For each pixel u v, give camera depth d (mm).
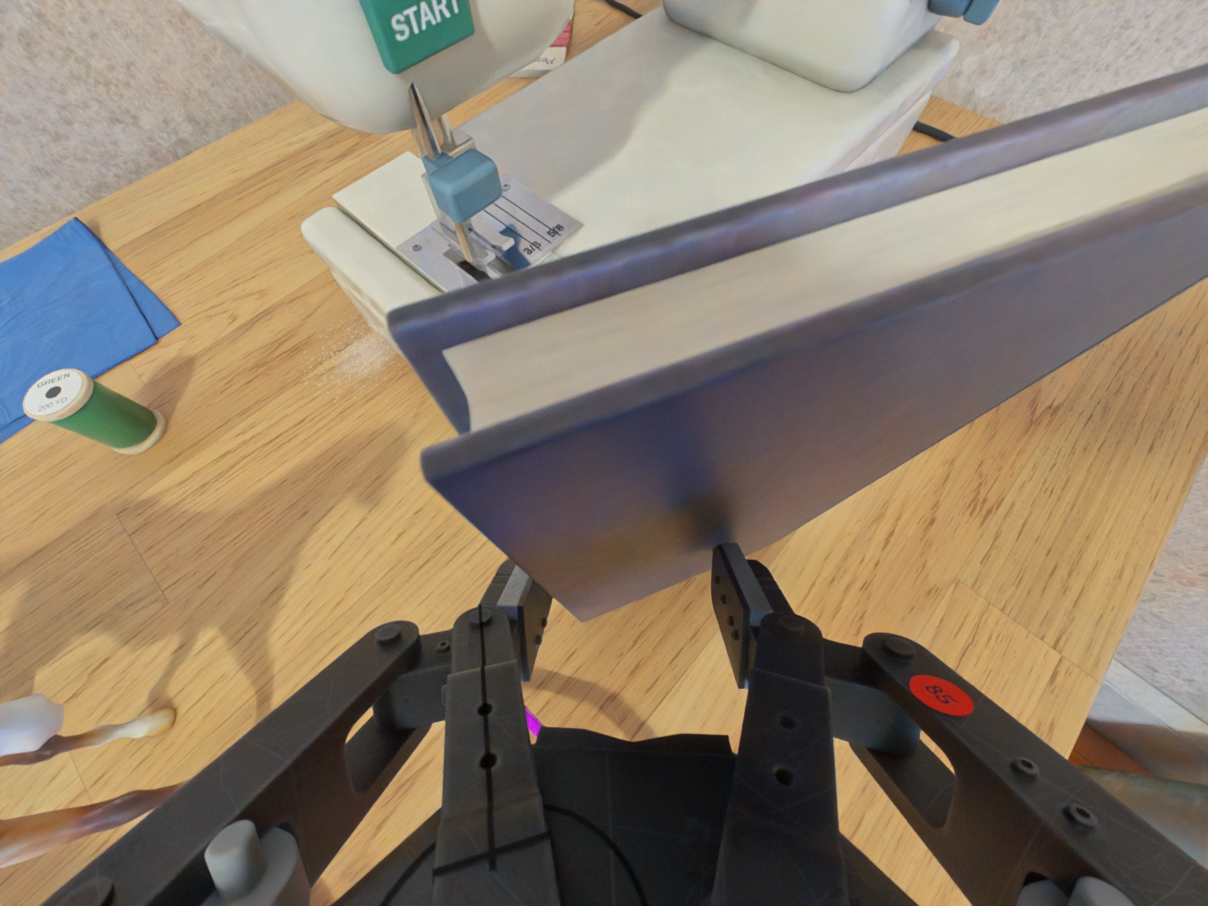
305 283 308
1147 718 697
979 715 70
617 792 61
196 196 350
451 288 189
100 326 295
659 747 68
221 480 249
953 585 215
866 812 180
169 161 389
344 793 76
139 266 320
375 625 215
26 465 256
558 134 231
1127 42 307
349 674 83
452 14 88
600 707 198
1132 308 60
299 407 267
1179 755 702
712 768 64
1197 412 248
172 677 208
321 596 221
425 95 99
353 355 282
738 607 104
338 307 298
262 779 63
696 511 73
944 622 208
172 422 265
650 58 257
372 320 243
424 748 194
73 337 291
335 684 80
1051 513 228
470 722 66
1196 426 245
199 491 247
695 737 70
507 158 224
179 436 261
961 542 223
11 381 279
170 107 370
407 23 84
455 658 86
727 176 213
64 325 296
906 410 64
